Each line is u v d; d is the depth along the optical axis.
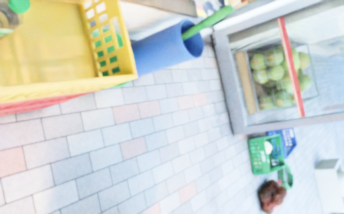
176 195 1.888
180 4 1.463
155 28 1.692
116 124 1.601
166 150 1.891
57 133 1.319
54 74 0.925
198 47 1.557
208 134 2.330
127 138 1.645
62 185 1.293
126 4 1.252
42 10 0.932
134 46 1.583
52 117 1.314
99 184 1.445
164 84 2.000
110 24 0.975
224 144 2.505
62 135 1.336
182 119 2.090
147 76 1.875
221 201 2.303
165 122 1.934
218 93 2.586
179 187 1.927
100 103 1.540
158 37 1.478
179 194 1.914
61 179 1.294
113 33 0.975
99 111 1.525
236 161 2.621
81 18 1.049
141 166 1.691
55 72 0.929
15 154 1.162
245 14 2.566
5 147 1.138
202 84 2.397
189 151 2.088
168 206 1.810
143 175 1.690
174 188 1.885
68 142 1.354
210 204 2.175
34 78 0.871
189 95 2.217
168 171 1.869
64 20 0.991
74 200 1.325
